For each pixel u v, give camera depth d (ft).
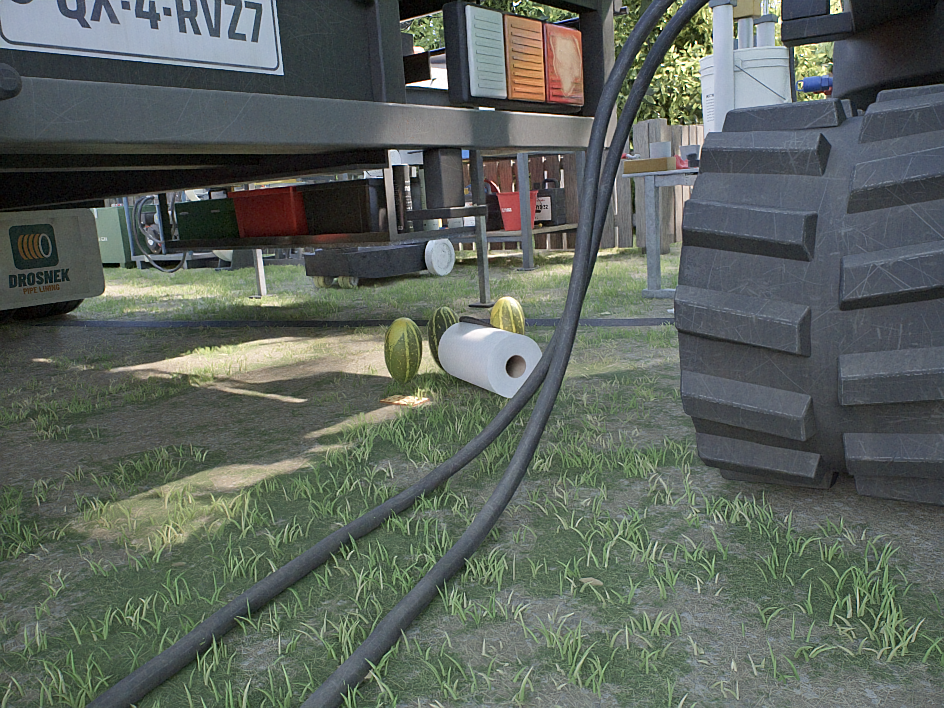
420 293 10.692
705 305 2.651
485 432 3.599
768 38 9.010
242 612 2.452
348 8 3.753
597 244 3.926
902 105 2.594
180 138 3.002
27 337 9.347
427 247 13.127
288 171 4.523
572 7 5.342
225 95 3.145
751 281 2.650
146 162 4.099
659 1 3.389
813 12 3.840
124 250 21.145
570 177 15.255
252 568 2.787
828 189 2.592
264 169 4.650
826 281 2.519
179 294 13.129
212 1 3.180
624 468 3.540
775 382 2.684
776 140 2.713
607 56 5.572
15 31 2.614
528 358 4.992
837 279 2.500
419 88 8.307
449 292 10.543
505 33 4.671
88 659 2.290
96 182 5.861
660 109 18.075
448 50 4.466
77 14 2.768
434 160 4.261
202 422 4.921
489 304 9.175
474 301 9.778
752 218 2.598
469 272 13.135
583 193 3.557
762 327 2.559
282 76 3.476
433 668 2.106
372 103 3.783
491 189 15.352
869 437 2.620
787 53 8.286
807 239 2.513
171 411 5.258
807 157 2.627
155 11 2.993
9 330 9.603
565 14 19.175
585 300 9.108
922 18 3.372
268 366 6.561
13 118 2.537
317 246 8.706
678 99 17.867
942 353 2.336
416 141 4.040
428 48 22.107
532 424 3.223
